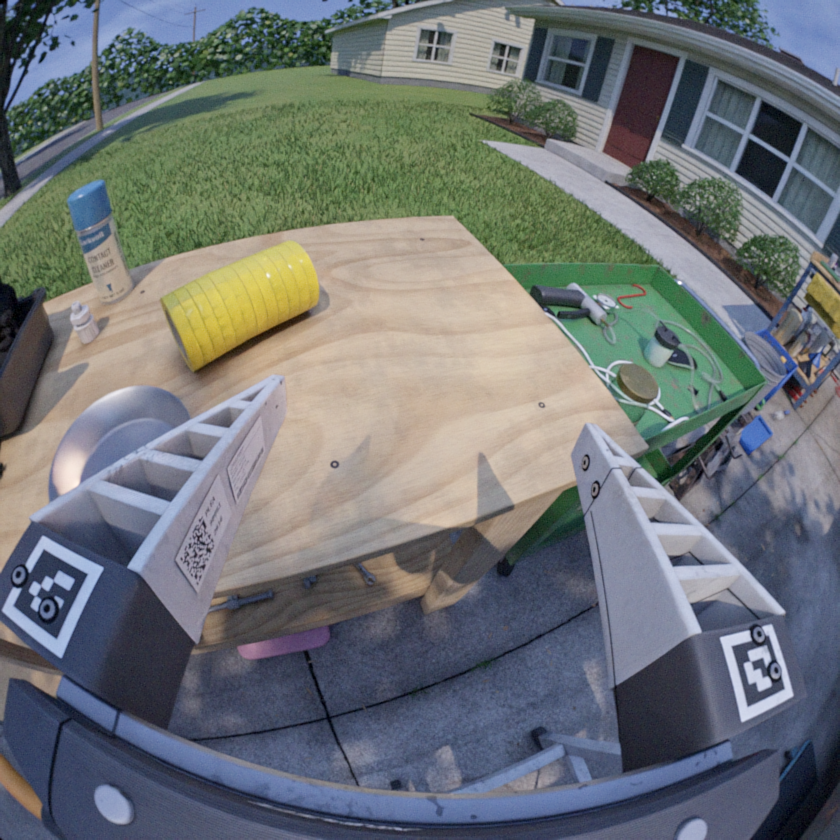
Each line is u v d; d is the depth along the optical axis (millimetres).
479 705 812
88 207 284
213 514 73
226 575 241
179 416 278
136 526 62
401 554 848
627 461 99
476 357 406
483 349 415
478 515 300
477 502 306
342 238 530
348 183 2551
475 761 714
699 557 75
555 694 839
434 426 346
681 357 769
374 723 756
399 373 378
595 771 688
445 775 684
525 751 735
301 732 710
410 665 863
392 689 818
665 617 59
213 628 673
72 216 281
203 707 690
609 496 93
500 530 473
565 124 4474
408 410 352
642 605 68
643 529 75
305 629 778
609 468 96
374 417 343
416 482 310
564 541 1125
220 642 658
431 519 293
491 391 380
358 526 281
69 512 53
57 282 1577
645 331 840
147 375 336
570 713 804
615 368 732
